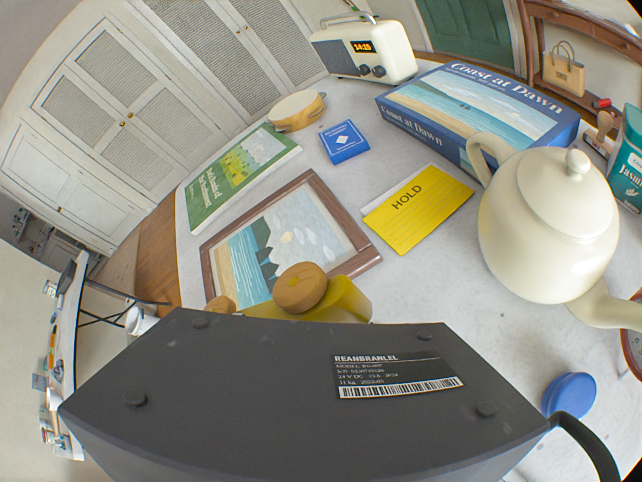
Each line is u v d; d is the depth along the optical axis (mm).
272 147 499
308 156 449
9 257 915
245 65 2007
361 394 54
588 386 79
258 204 417
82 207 2230
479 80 280
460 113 267
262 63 2048
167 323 82
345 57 451
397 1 1463
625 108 73
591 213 84
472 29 1150
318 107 490
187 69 1813
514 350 162
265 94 2319
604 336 104
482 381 54
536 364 142
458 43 1414
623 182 115
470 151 215
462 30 1242
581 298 107
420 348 77
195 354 66
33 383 606
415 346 79
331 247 311
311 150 455
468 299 211
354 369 66
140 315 1397
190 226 496
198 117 2214
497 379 53
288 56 2089
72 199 2100
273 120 513
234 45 1827
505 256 143
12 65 617
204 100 2111
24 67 830
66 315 823
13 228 2402
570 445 65
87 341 1232
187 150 2427
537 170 117
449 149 278
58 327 852
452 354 71
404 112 319
